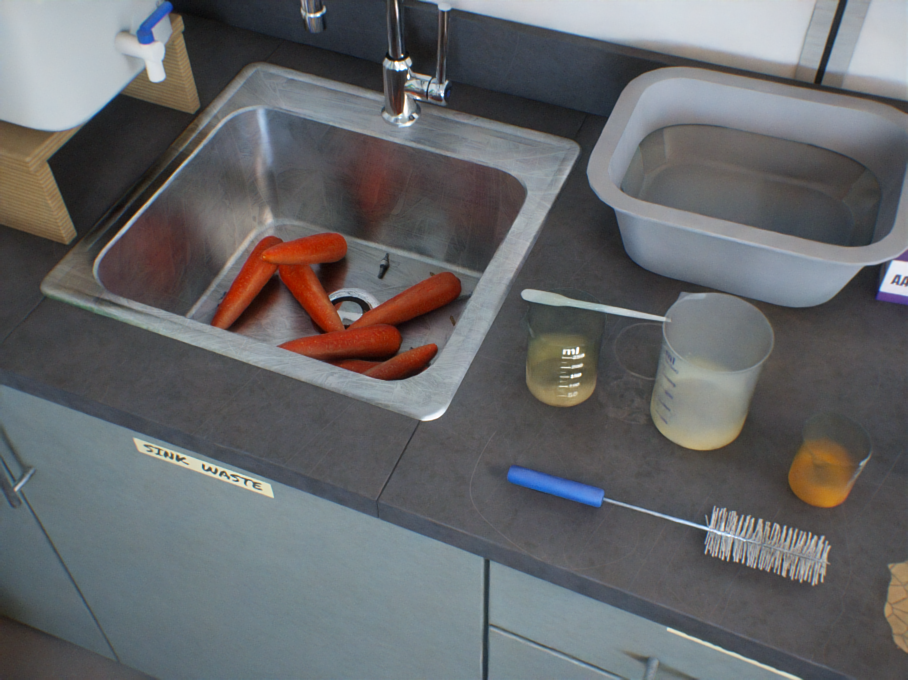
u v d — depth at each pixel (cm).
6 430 118.6
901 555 88.0
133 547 129.3
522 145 124.1
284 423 97.7
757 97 111.7
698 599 85.5
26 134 107.2
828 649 82.7
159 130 127.1
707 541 88.9
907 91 113.1
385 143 126.2
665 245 104.5
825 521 90.2
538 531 89.7
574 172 121.0
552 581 89.6
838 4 109.3
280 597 122.3
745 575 86.9
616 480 93.0
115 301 108.1
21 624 183.1
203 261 130.8
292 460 95.0
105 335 105.4
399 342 123.5
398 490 92.7
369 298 131.6
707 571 87.1
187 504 114.0
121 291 117.2
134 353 103.7
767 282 103.6
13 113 104.9
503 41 125.9
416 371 116.6
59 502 128.1
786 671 84.5
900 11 107.6
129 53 107.2
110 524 126.9
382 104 129.7
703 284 107.8
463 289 132.6
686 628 86.1
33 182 107.9
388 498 92.1
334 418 98.0
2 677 177.1
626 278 109.6
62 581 149.1
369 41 134.0
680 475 93.3
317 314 126.0
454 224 130.4
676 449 95.2
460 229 130.5
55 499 127.9
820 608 85.0
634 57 120.4
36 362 103.2
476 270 134.1
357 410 98.6
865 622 84.2
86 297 108.3
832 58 113.3
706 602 85.3
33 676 177.0
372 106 129.5
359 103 129.9
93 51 104.7
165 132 126.8
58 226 112.0
